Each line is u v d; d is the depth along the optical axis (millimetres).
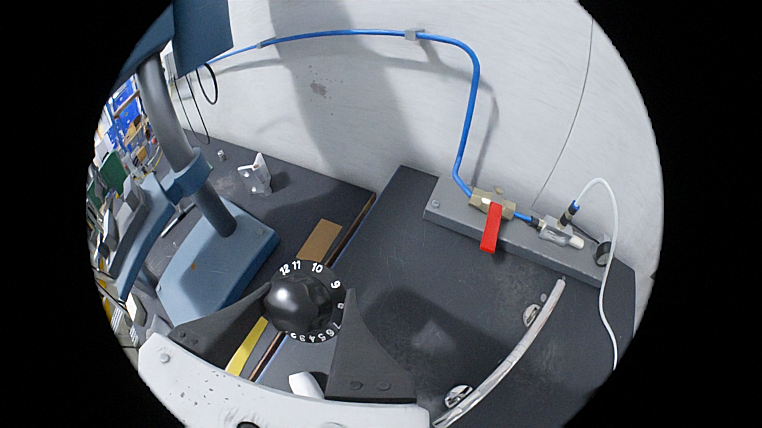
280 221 429
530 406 119
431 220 293
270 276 356
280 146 523
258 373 255
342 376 63
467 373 174
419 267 258
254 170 416
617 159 150
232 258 338
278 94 393
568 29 93
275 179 504
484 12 148
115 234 120
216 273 318
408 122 321
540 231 241
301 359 192
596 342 138
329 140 429
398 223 297
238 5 228
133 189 148
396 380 62
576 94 151
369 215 307
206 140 676
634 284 159
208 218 317
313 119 406
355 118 361
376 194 483
